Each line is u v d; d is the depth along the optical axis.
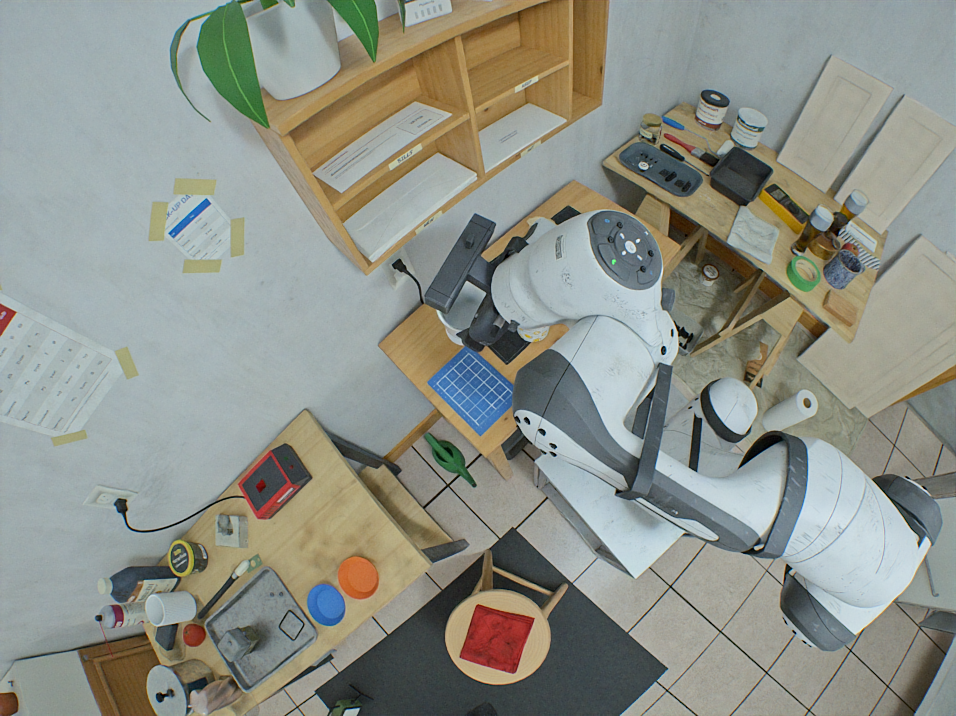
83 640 0.727
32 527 0.457
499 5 0.398
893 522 0.193
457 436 1.627
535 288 0.342
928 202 0.730
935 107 0.556
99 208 0.338
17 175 0.237
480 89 0.555
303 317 0.765
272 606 0.749
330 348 0.893
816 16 0.658
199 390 0.658
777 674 0.995
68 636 0.665
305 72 0.327
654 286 0.283
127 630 0.888
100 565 0.657
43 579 0.523
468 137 0.585
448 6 0.394
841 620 0.238
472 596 0.966
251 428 0.848
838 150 0.861
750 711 0.957
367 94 0.508
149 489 0.681
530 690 1.166
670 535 0.802
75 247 0.338
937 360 0.920
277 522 0.835
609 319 0.329
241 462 0.892
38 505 0.453
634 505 0.847
